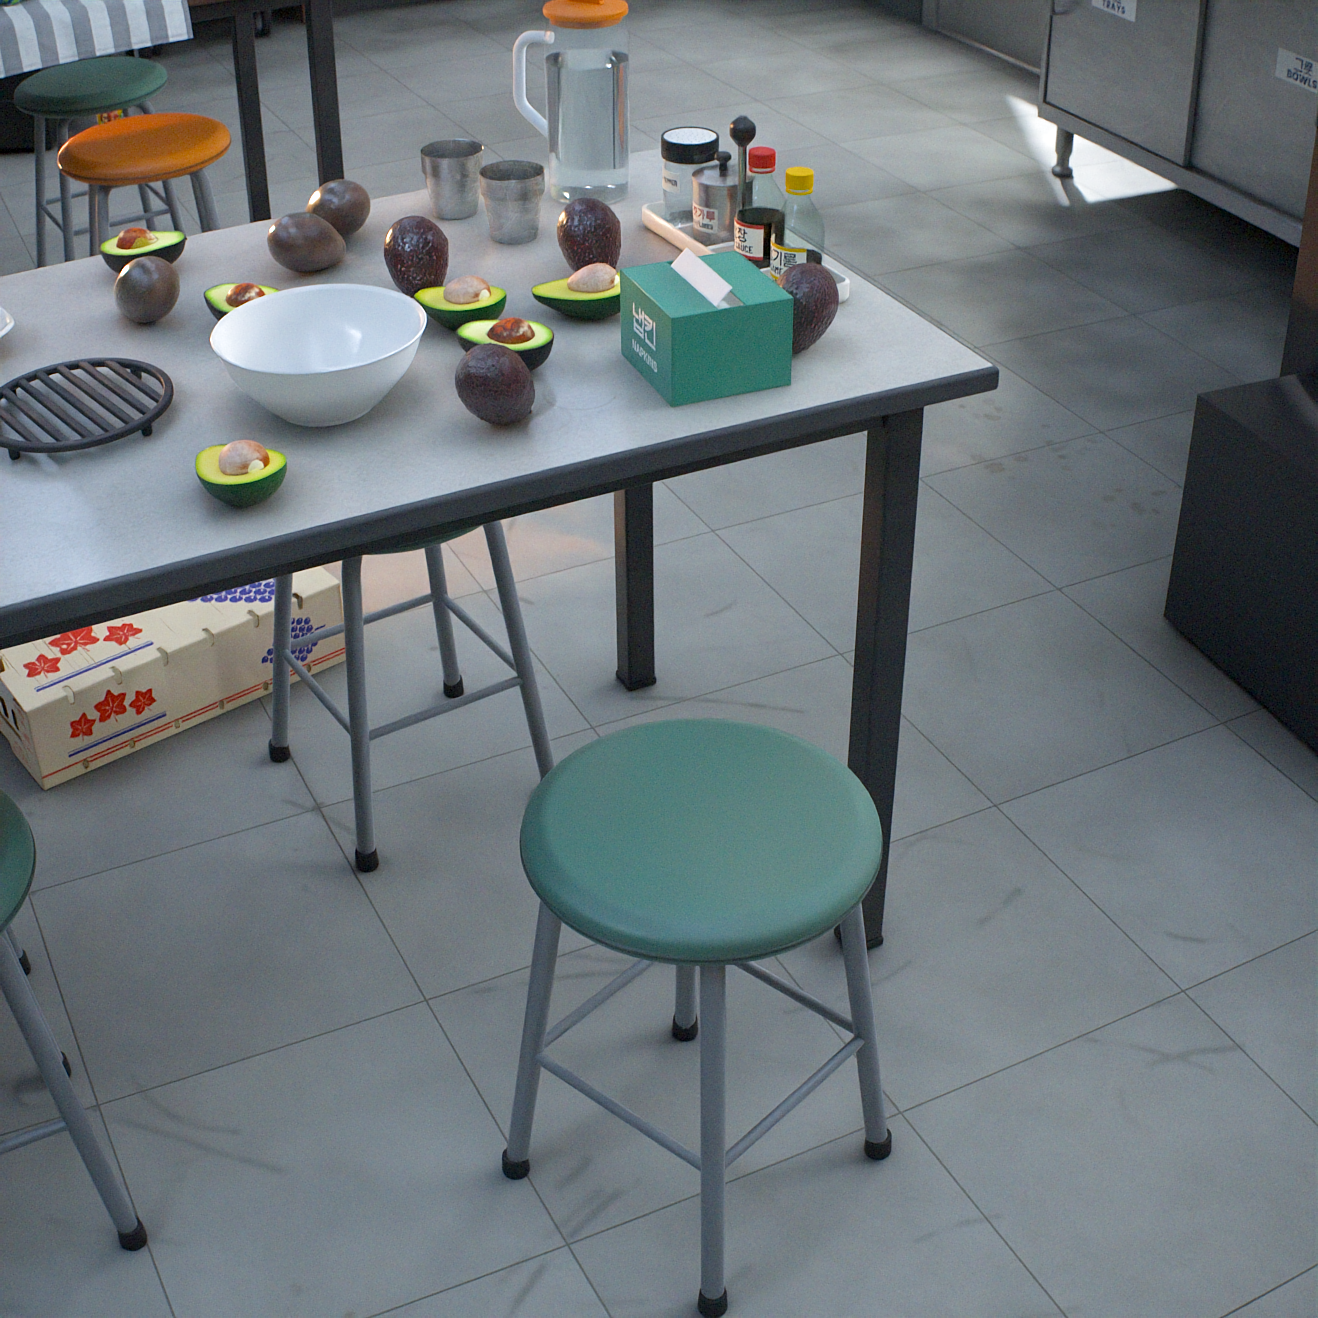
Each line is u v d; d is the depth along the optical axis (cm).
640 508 252.0
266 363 175.0
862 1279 182.5
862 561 195.2
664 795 171.6
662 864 163.5
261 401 166.5
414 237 189.7
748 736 178.8
